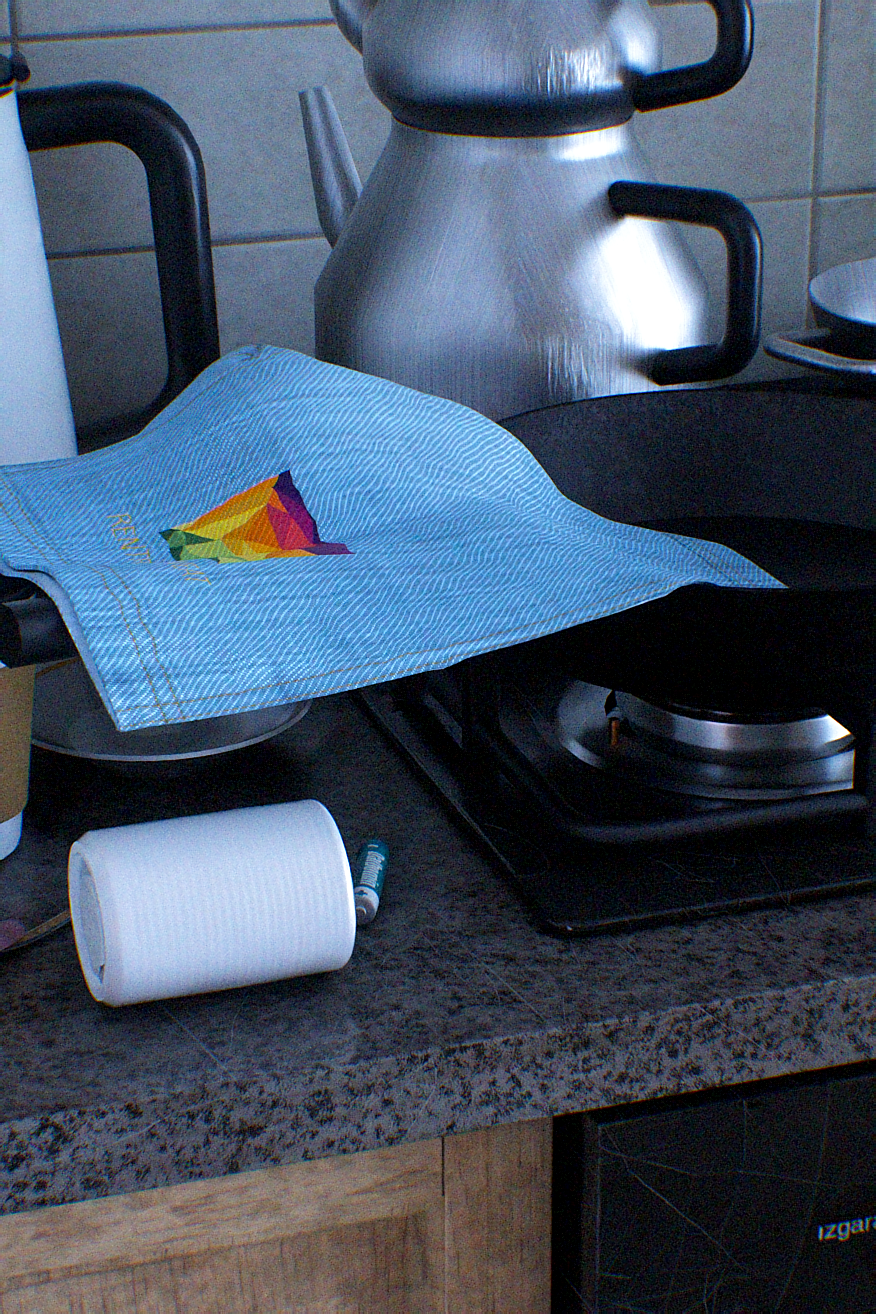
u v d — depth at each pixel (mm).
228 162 1337
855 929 904
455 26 1140
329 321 1201
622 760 1006
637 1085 861
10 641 851
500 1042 840
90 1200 849
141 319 1350
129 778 1017
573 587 903
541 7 1138
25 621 847
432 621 881
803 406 1115
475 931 904
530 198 1159
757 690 938
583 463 1104
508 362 1156
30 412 1136
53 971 880
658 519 1115
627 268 1170
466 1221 895
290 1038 841
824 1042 878
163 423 984
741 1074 872
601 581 908
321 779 1015
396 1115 837
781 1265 910
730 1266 903
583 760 1014
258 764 1028
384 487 949
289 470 945
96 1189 814
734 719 996
